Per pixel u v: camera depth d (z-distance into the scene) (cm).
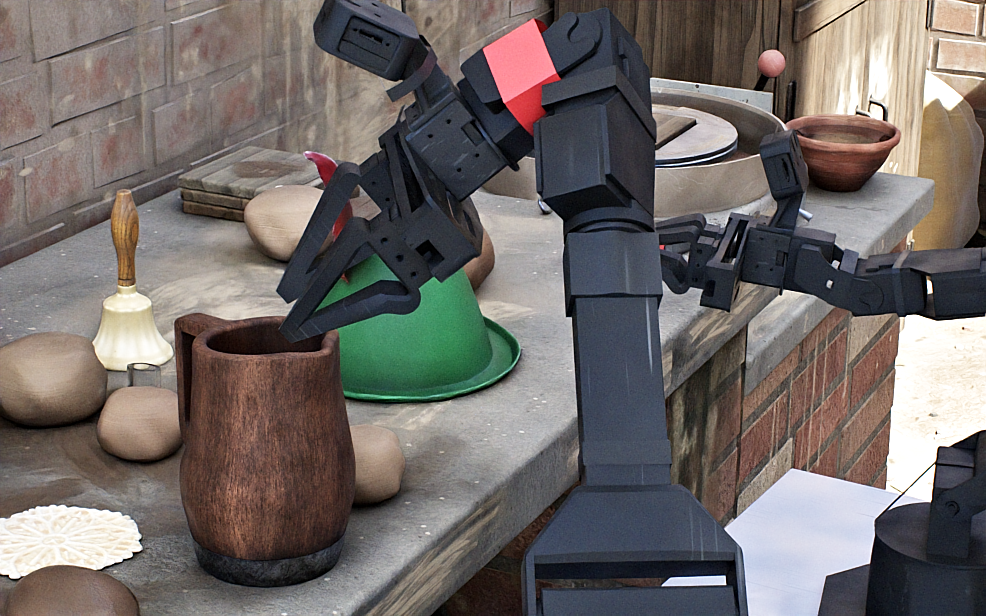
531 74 110.1
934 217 475.2
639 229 106.6
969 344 436.7
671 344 212.0
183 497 159.5
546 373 200.9
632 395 103.3
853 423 313.3
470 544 174.3
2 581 159.1
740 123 294.8
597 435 102.3
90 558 162.1
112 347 199.7
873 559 180.3
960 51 502.8
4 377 184.7
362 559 163.7
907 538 179.3
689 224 178.1
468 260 107.6
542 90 109.5
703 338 220.9
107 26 241.6
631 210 106.2
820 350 291.5
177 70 255.7
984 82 502.6
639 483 101.5
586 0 348.0
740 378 244.8
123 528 166.9
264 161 251.2
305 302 111.4
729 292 170.4
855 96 375.5
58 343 187.1
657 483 101.6
